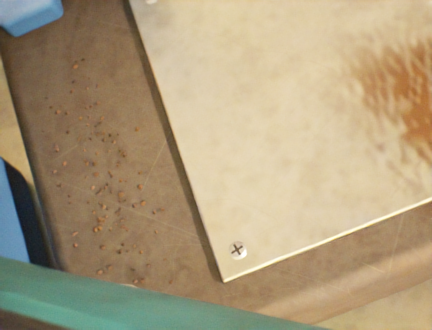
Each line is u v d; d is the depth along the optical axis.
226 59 0.333
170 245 0.323
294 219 0.314
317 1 0.332
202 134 0.328
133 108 0.339
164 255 0.322
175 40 0.339
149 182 0.330
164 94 0.334
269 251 0.313
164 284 0.320
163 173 0.330
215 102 0.330
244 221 0.317
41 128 0.344
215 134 0.327
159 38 0.340
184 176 0.328
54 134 0.342
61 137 0.341
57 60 0.350
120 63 0.344
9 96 0.390
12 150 0.383
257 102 0.327
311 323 0.323
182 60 0.336
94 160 0.336
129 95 0.340
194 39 0.338
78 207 0.333
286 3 0.334
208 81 0.332
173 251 0.322
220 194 0.321
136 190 0.330
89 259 0.327
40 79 0.349
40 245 0.361
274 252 0.312
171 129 0.334
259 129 0.324
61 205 0.335
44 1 0.344
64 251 0.330
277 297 0.311
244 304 0.313
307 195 0.315
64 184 0.336
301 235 0.312
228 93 0.330
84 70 0.347
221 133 0.326
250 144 0.323
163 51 0.339
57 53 0.351
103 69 0.345
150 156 0.333
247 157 0.322
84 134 0.340
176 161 0.330
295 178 0.317
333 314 0.322
